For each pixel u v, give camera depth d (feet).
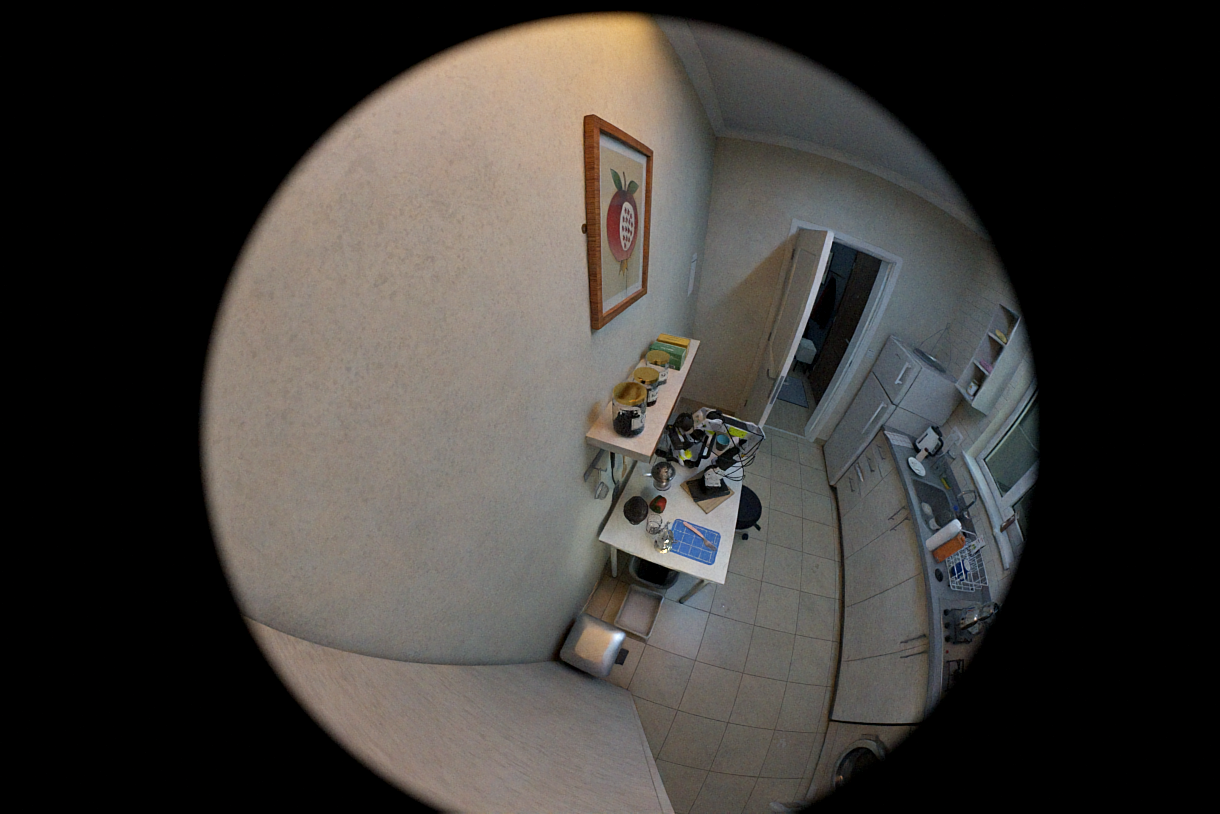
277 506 0.399
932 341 4.489
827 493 7.016
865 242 4.130
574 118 0.906
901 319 4.754
